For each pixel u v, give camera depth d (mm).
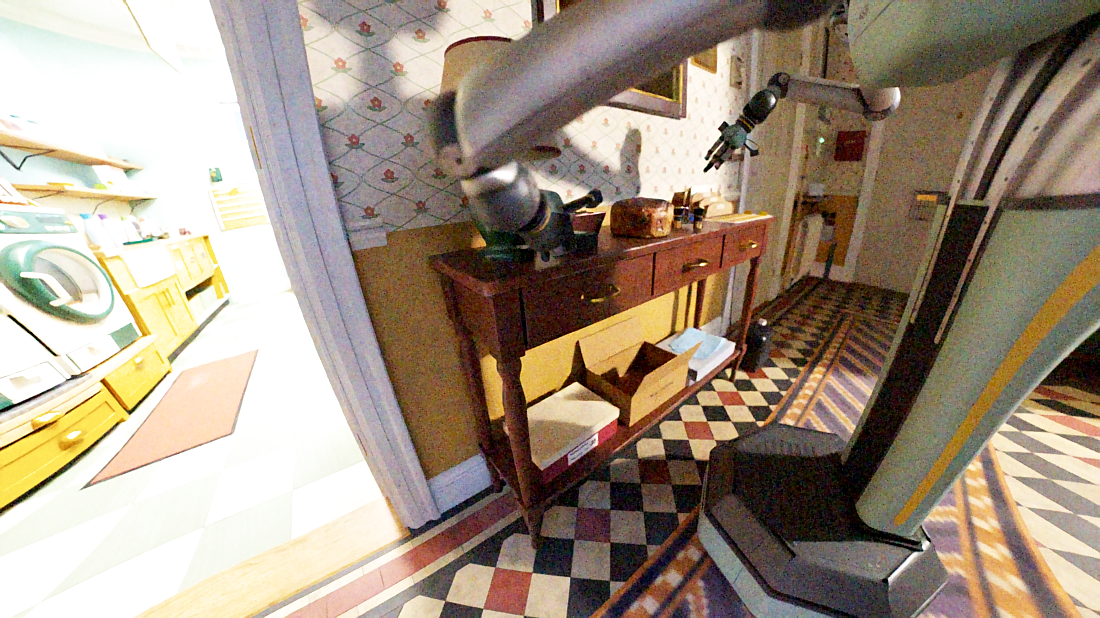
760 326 1542
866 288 2579
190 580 682
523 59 194
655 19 171
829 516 575
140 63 2334
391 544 827
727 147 880
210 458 1103
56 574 709
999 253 325
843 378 1397
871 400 602
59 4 1974
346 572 742
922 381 443
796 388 1371
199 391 1562
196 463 1072
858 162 2425
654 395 1026
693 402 1362
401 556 795
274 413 1398
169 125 2560
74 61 2159
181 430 1246
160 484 965
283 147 475
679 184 1234
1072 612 545
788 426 843
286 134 472
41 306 1123
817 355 1615
